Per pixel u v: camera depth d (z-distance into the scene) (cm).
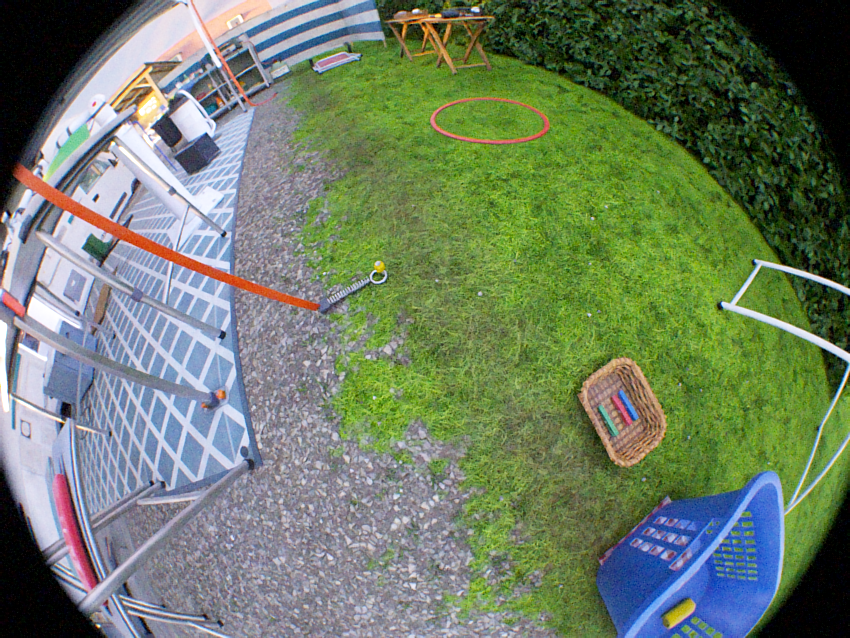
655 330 52.1
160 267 94.2
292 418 57.1
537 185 72.9
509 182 74.6
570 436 47.8
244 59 179.9
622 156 76.1
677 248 58.8
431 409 54.0
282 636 33.9
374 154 90.4
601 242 62.7
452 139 87.8
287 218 83.5
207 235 91.9
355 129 103.0
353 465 51.7
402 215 74.5
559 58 107.1
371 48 212.5
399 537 45.0
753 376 40.8
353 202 80.3
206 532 47.3
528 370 54.0
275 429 56.7
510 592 37.1
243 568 43.1
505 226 68.2
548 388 52.1
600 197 68.7
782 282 45.7
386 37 260.6
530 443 48.7
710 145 58.6
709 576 22.9
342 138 101.1
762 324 44.4
